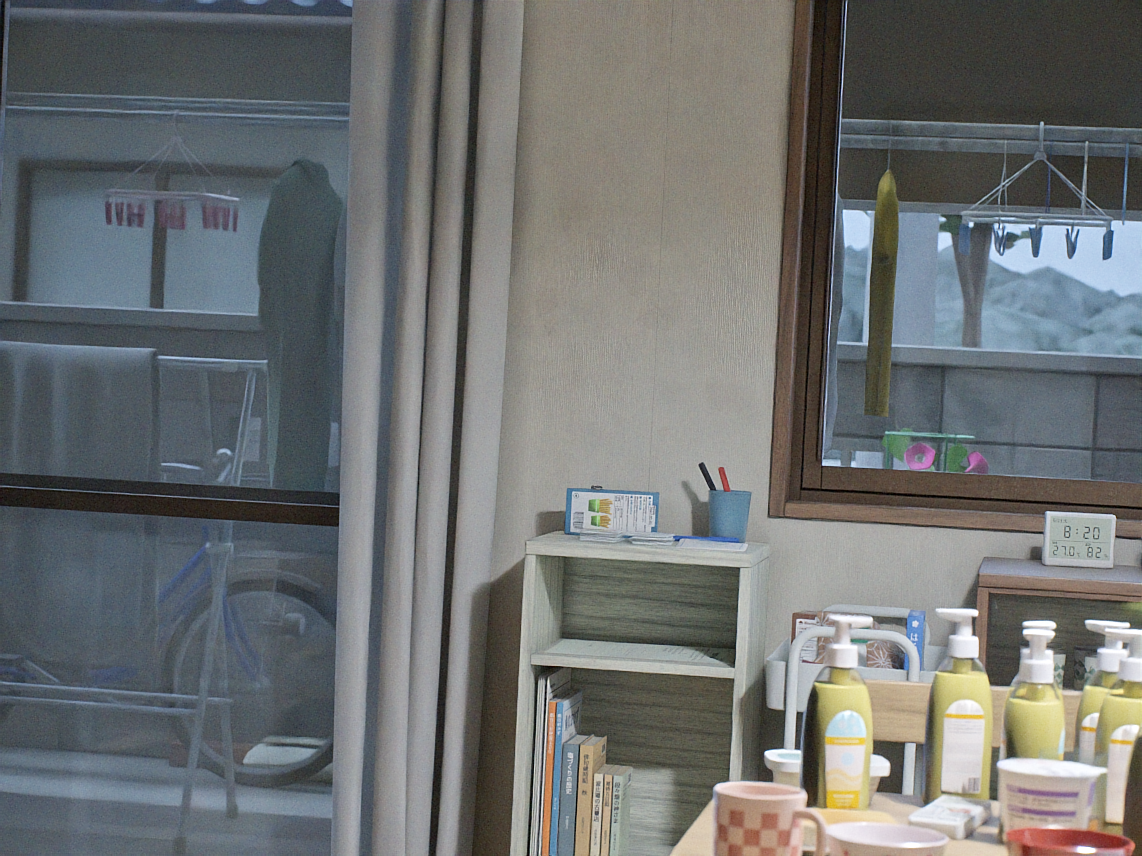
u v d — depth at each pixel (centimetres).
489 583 463.1
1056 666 422.4
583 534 436.8
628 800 441.2
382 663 453.7
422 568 452.4
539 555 434.5
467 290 462.0
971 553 448.9
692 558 426.6
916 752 447.7
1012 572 413.0
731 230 455.0
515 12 449.6
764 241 454.1
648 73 457.1
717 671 426.4
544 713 437.3
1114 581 406.6
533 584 431.4
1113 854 237.7
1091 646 435.7
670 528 457.6
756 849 241.7
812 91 459.5
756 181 454.2
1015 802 255.5
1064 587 407.8
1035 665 276.1
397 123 462.6
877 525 451.5
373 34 453.7
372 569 459.0
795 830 243.1
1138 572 427.0
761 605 444.2
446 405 451.0
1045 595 408.6
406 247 450.4
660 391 457.5
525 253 461.2
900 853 238.3
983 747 296.6
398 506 460.0
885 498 458.4
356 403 455.3
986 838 279.9
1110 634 283.7
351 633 455.8
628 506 448.1
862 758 281.1
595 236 459.0
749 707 433.8
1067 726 332.3
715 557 425.9
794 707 409.4
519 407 461.7
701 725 455.4
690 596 455.4
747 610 425.5
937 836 245.3
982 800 293.0
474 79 460.9
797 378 460.6
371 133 459.7
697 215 456.0
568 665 430.5
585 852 434.4
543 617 441.0
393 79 456.4
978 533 448.7
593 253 459.1
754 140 454.1
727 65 454.7
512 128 450.7
